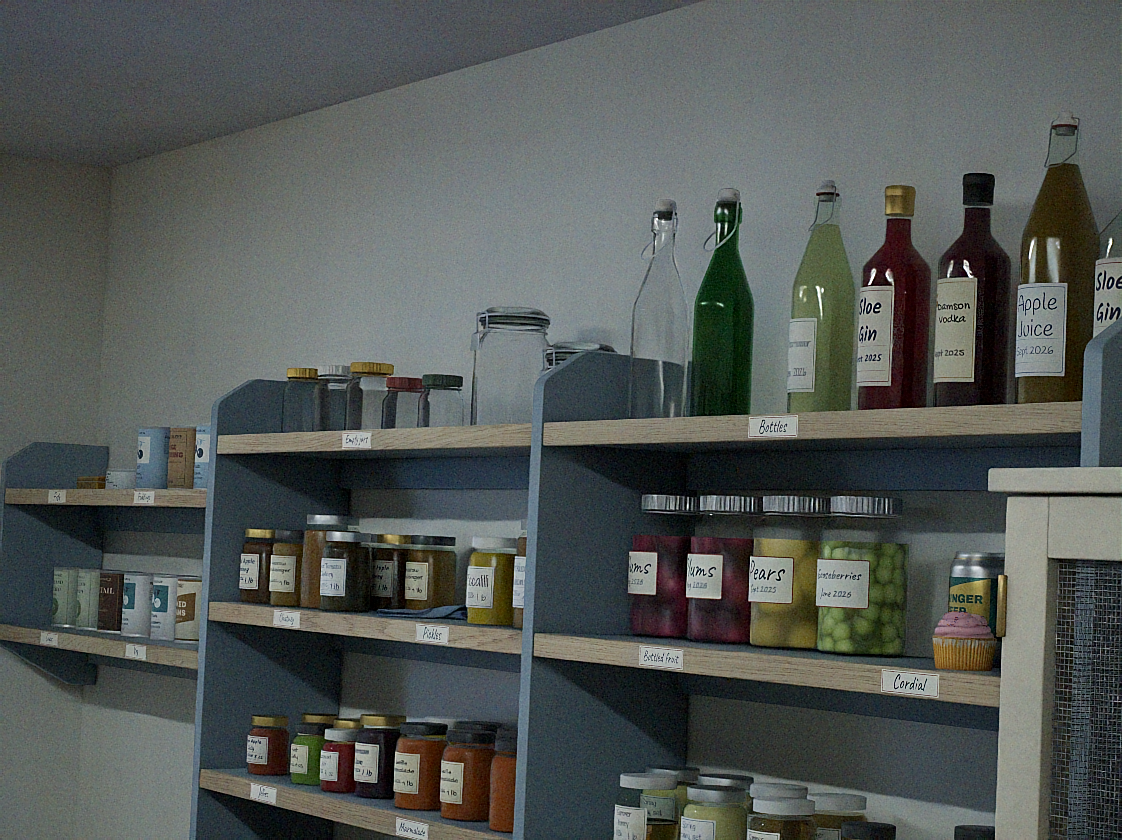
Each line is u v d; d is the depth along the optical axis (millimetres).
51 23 3517
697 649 2712
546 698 3006
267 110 4149
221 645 3803
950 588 2549
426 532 3713
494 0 3245
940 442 2595
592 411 3049
